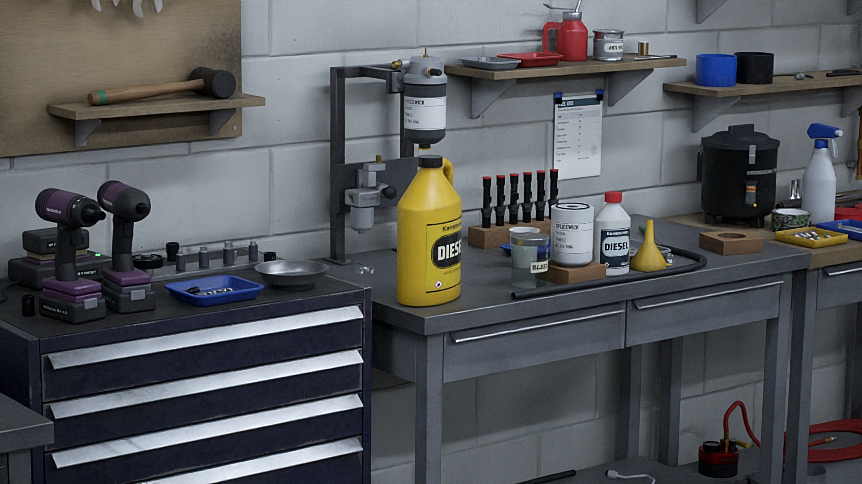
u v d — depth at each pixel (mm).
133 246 3823
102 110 3560
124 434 3312
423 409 3651
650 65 4393
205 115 3854
